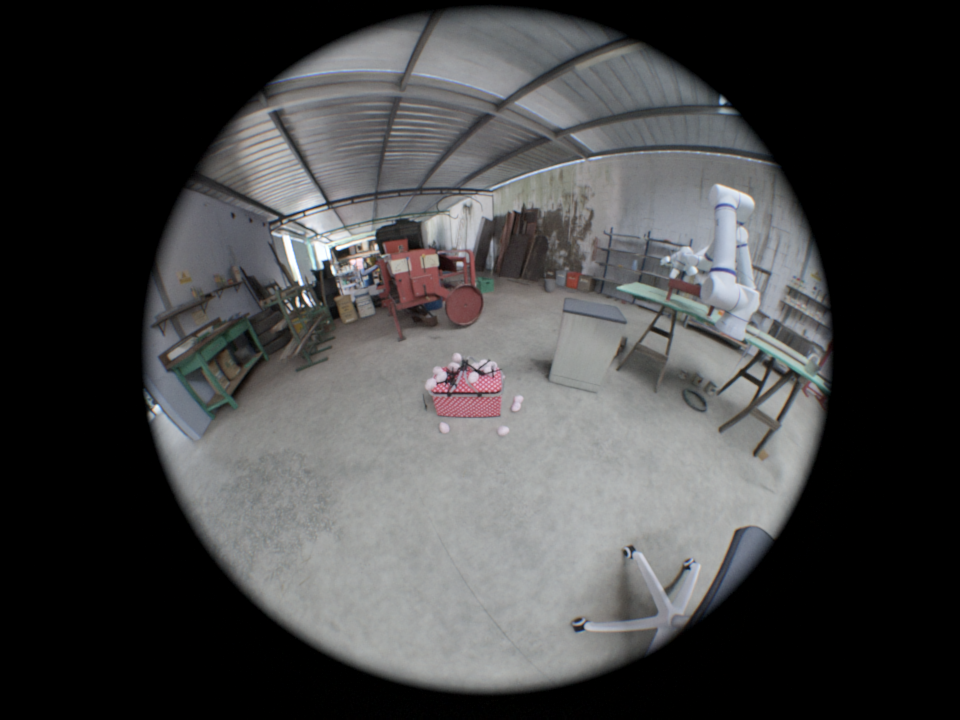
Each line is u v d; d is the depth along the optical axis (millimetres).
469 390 1013
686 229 1923
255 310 1976
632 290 1147
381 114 1107
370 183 3276
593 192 3112
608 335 1007
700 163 1044
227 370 982
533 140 2314
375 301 3340
